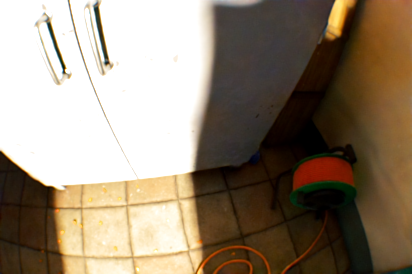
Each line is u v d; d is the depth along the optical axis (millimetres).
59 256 394
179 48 225
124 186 619
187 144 442
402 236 217
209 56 247
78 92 235
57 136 299
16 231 377
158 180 652
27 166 352
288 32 225
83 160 398
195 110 343
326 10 184
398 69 257
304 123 719
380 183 378
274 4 182
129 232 517
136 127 345
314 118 731
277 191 647
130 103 289
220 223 574
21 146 281
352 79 474
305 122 716
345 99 531
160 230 538
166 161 494
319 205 482
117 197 588
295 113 649
